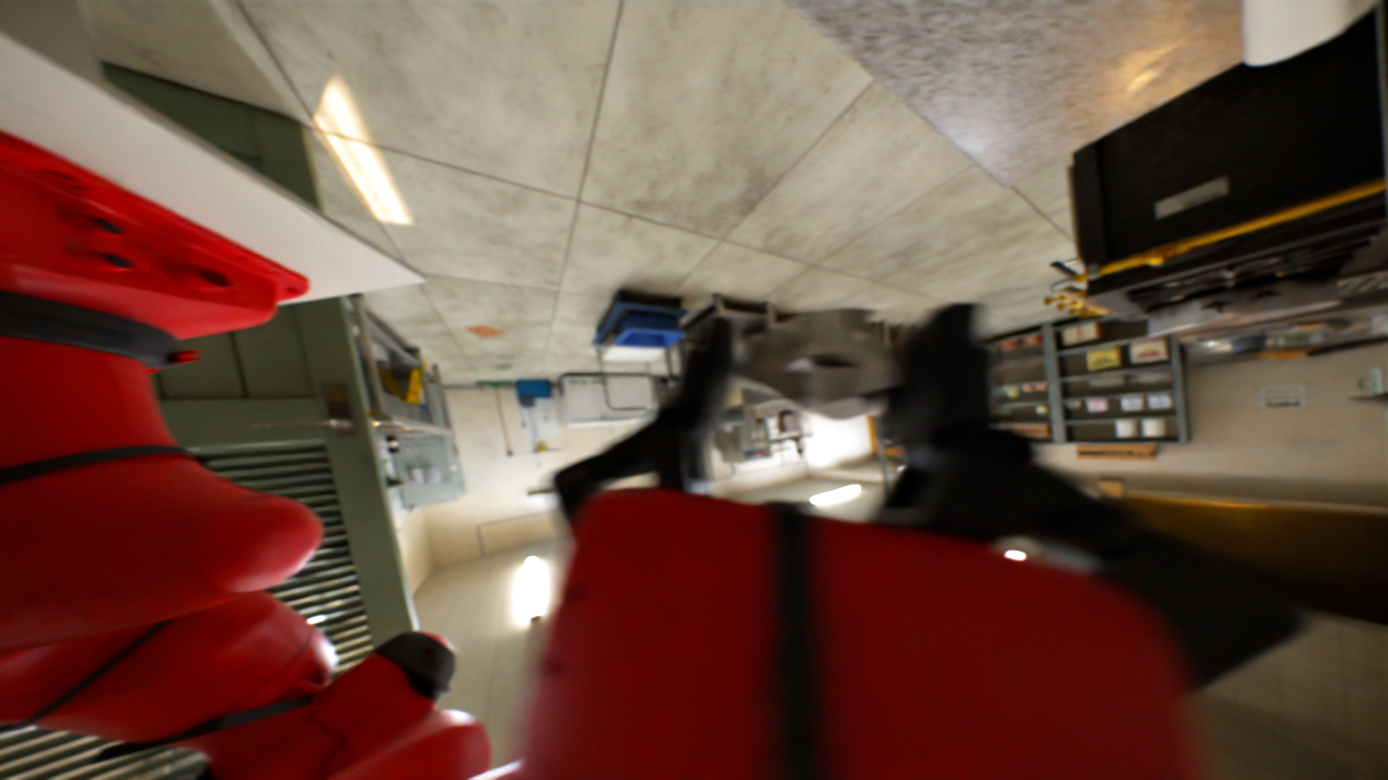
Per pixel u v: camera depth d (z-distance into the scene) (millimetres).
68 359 178
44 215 172
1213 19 157
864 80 745
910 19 145
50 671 186
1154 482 3167
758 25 623
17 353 164
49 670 186
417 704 309
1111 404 3313
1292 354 2316
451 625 2185
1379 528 1065
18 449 159
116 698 196
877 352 71
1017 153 230
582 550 64
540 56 638
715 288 1767
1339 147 614
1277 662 677
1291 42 151
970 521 52
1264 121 667
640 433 85
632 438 85
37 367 169
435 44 603
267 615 262
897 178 1070
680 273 1562
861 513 3765
